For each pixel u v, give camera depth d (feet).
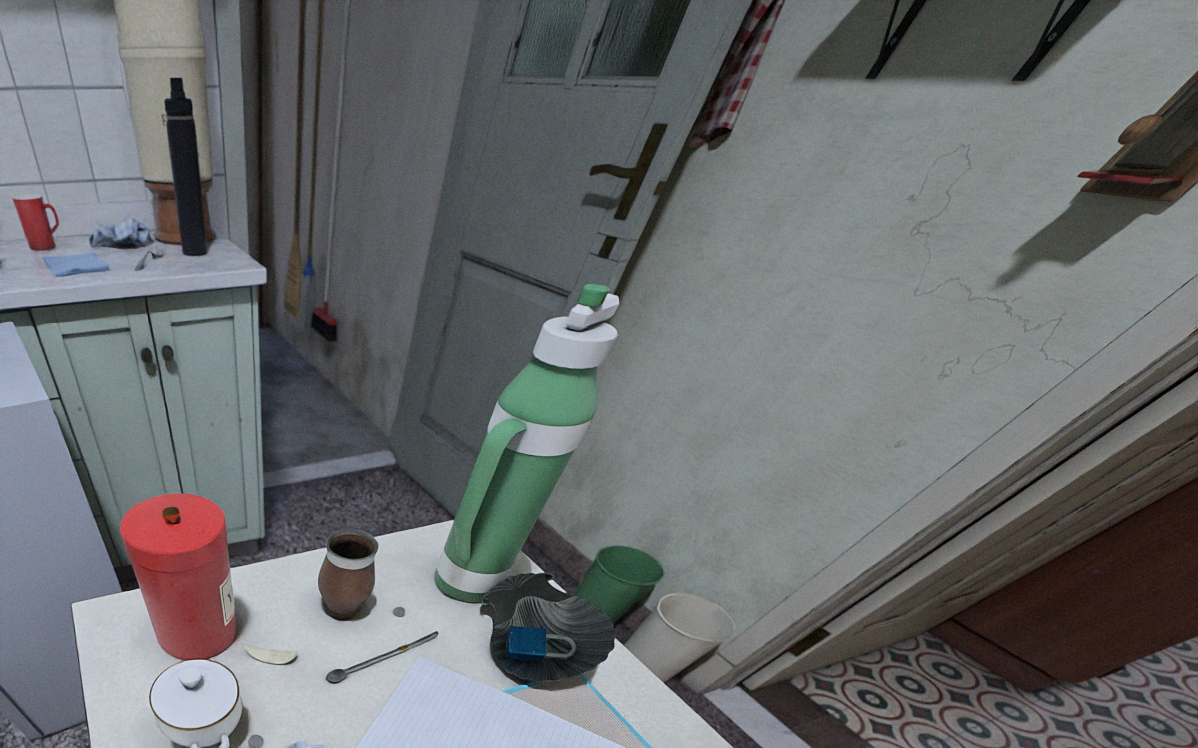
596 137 3.719
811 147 3.178
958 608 4.776
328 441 8.108
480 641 1.842
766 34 3.167
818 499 3.631
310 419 8.611
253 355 4.236
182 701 1.346
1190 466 3.429
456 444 6.250
